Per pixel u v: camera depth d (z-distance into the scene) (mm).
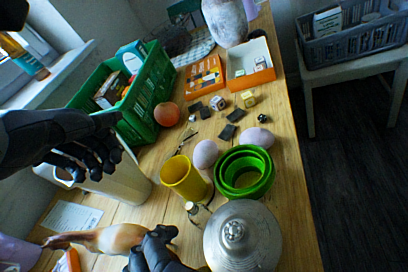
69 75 877
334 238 944
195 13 1342
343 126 1282
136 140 678
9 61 828
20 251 526
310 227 359
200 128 641
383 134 1157
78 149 271
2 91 809
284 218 385
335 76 1002
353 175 1082
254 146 435
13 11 107
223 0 740
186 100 762
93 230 379
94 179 259
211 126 627
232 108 643
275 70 681
